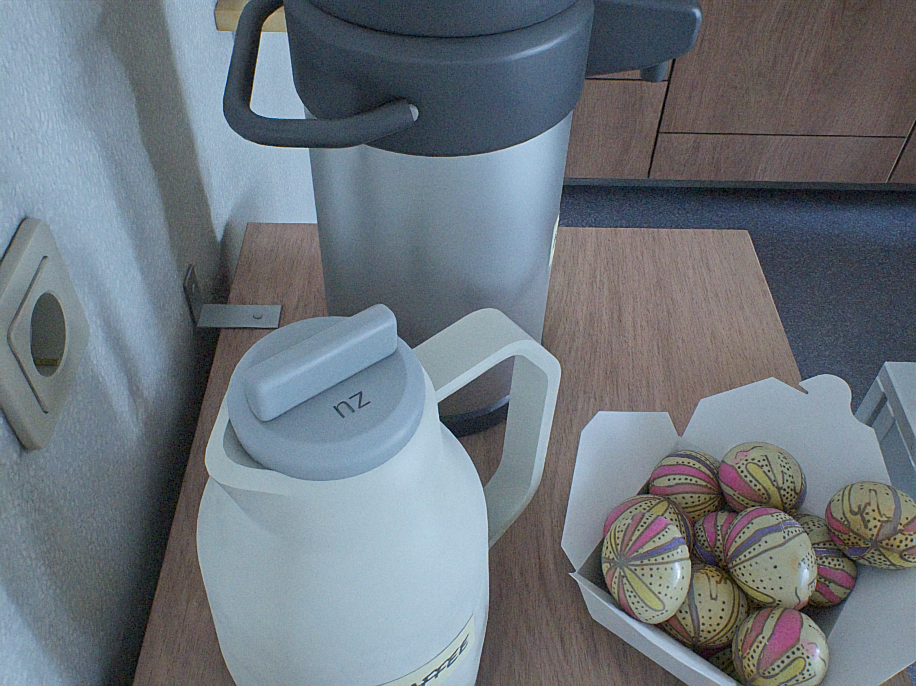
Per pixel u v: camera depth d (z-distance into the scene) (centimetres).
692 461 50.5
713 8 182.3
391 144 43.8
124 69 52.7
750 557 43.9
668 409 64.2
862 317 197.5
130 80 53.7
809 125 203.2
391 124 41.1
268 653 35.6
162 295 60.5
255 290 71.6
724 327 70.2
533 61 41.7
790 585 43.2
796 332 193.7
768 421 51.5
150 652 50.7
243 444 31.2
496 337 37.1
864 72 193.4
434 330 53.8
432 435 32.9
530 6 39.8
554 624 52.5
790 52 189.8
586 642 51.8
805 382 50.1
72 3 45.1
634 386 65.6
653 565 42.3
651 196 226.1
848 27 185.7
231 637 37.2
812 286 204.2
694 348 68.5
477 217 47.7
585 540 48.4
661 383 65.9
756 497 47.6
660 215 220.8
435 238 48.4
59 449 44.2
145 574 57.6
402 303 52.4
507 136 44.1
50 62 42.7
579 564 48.0
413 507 33.3
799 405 50.5
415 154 44.2
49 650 43.4
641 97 197.5
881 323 196.4
